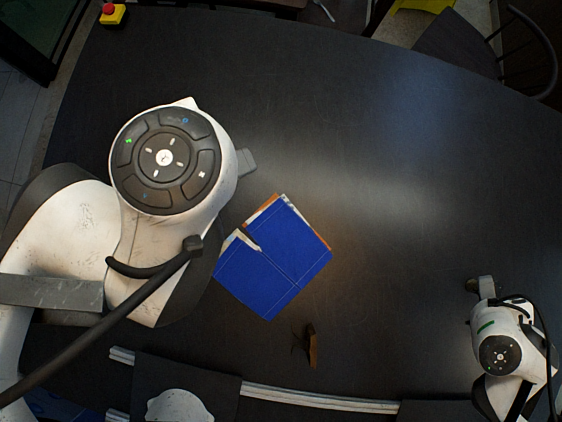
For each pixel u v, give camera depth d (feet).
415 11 5.815
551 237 2.664
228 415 2.375
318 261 2.567
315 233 2.602
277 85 2.681
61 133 2.610
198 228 0.675
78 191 0.692
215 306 2.551
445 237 2.633
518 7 4.768
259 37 2.709
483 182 2.675
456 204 2.654
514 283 2.623
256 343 2.540
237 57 2.690
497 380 1.372
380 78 2.710
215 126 0.630
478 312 1.646
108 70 2.659
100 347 2.497
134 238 0.612
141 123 0.570
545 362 1.199
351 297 2.582
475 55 4.143
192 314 2.542
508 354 1.223
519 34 4.822
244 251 2.557
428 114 2.701
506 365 1.222
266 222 2.576
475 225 2.647
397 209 2.637
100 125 2.623
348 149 2.659
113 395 2.469
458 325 2.586
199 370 2.396
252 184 2.621
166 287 0.687
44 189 0.644
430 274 2.609
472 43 4.145
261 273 2.550
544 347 1.236
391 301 2.587
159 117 0.579
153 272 0.610
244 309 2.556
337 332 2.561
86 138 2.613
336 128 2.668
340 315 2.571
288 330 2.553
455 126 2.702
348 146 2.660
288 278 2.552
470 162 2.683
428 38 4.107
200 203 0.593
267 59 2.695
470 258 2.627
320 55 2.710
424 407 2.414
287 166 2.637
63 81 5.535
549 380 0.983
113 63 2.664
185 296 0.727
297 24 2.727
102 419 4.916
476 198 2.663
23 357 2.456
